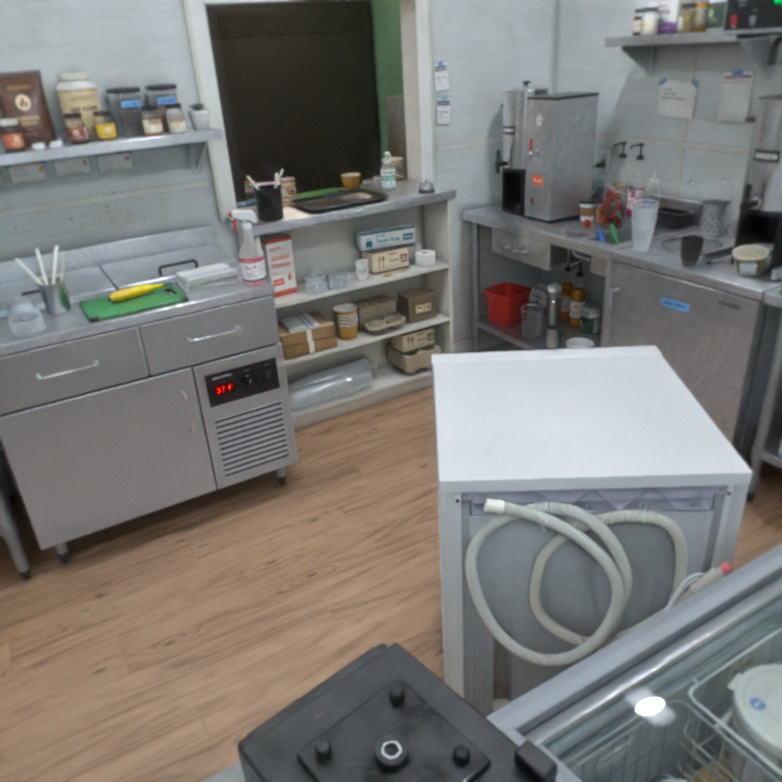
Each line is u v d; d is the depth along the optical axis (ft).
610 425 5.037
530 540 4.737
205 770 5.936
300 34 15.730
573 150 10.602
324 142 16.949
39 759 6.128
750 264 7.998
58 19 8.220
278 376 8.797
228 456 8.858
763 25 6.965
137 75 8.850
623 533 4.680
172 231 9.782
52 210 8.929
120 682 6.833
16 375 7.226
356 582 7.901
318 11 15.743
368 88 17.007
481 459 4.734
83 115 8.275
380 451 10.409
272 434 9.078
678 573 4.743
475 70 11.255
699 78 9.759
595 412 5.221
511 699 5.477
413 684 2.453
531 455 4.741
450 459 4.758
